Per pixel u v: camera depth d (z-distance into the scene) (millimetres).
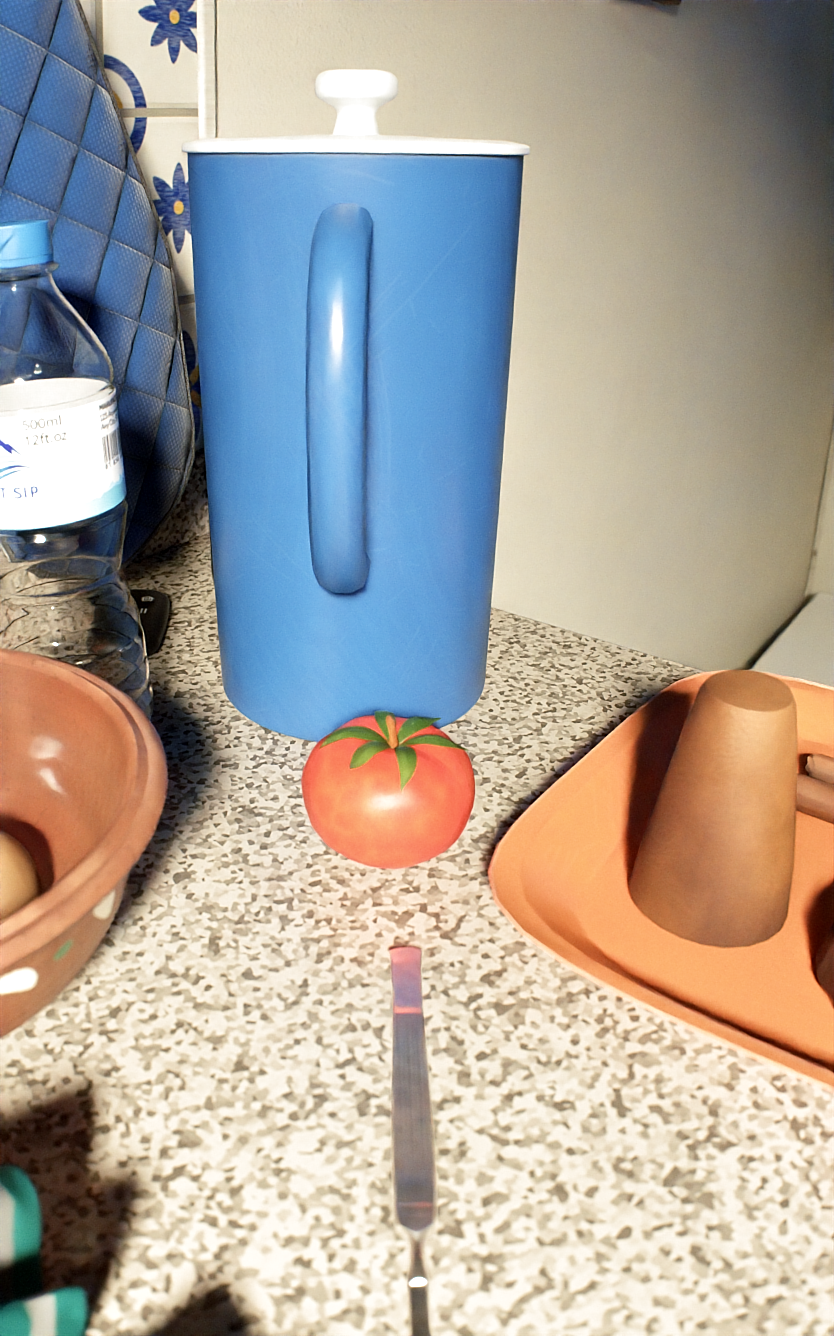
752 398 1519
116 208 448
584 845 362
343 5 637
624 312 1088
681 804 318
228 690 460
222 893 350
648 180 1058
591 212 975
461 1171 253
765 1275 222
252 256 358
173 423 516
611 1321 213
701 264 1231
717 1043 291
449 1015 302
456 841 378
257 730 445
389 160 336
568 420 1046
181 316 602
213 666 496
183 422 524
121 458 387
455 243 358
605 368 1085
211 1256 228
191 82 556
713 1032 271
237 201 353
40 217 418
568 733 446
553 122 879
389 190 341
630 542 1262
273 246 353
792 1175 248
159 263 481
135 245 464
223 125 589
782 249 1477
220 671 492
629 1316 214
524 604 1072
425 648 423
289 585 407
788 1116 265
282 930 334
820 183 1566
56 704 337
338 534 338
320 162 336
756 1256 227
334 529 336
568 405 1037
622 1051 289
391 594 406
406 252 351
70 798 334
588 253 991
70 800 334
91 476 369
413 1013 297
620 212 1024
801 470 1863
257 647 428
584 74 900
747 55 1201
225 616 441
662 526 1338
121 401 481
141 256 469
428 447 386
